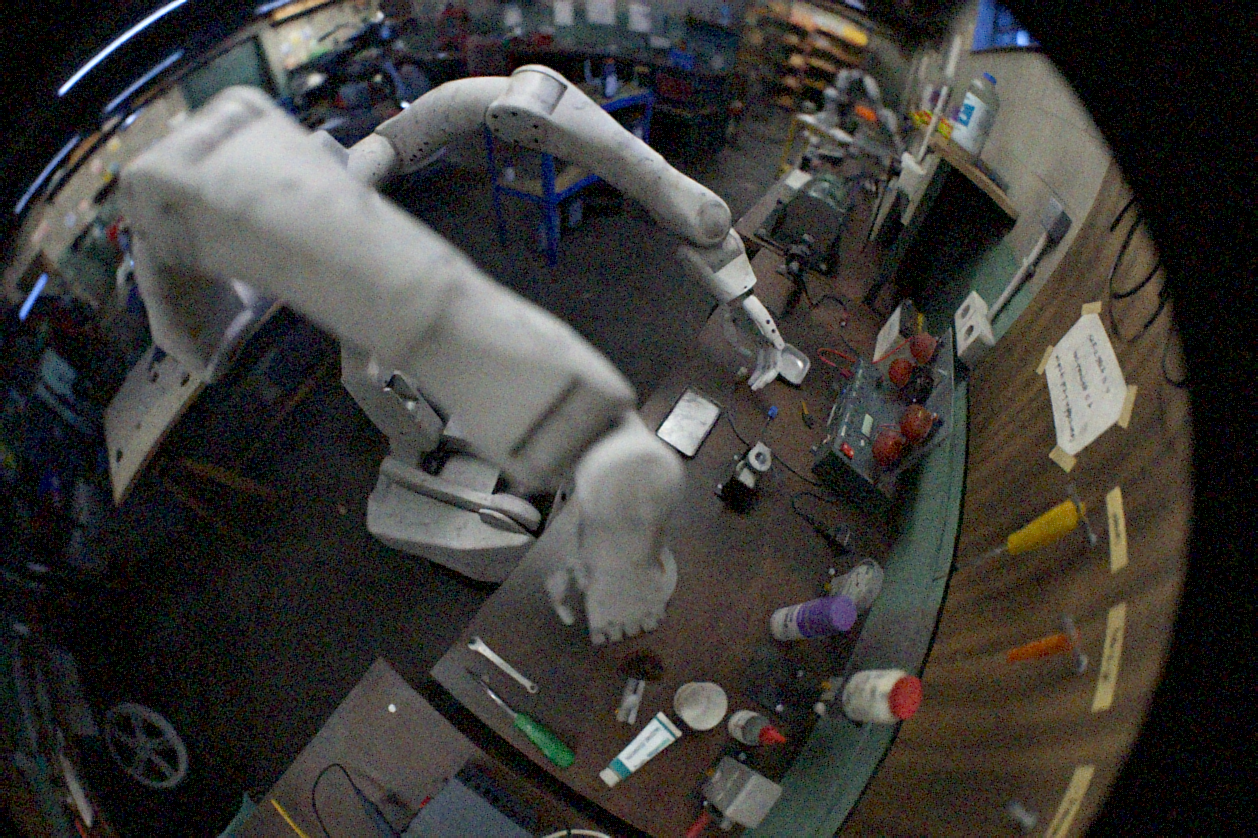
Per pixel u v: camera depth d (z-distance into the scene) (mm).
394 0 2441
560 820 442
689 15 1673
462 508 1151
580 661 521
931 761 195
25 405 851
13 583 608
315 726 1202
